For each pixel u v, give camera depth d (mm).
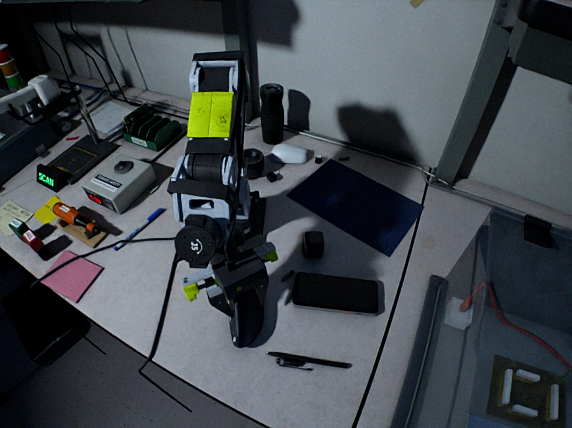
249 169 807
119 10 985
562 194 750
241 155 489
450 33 645
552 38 306
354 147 928
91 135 909
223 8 777
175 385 1293
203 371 519
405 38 698
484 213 768
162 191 810
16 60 1300
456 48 660
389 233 723
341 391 499
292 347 551
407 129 852
